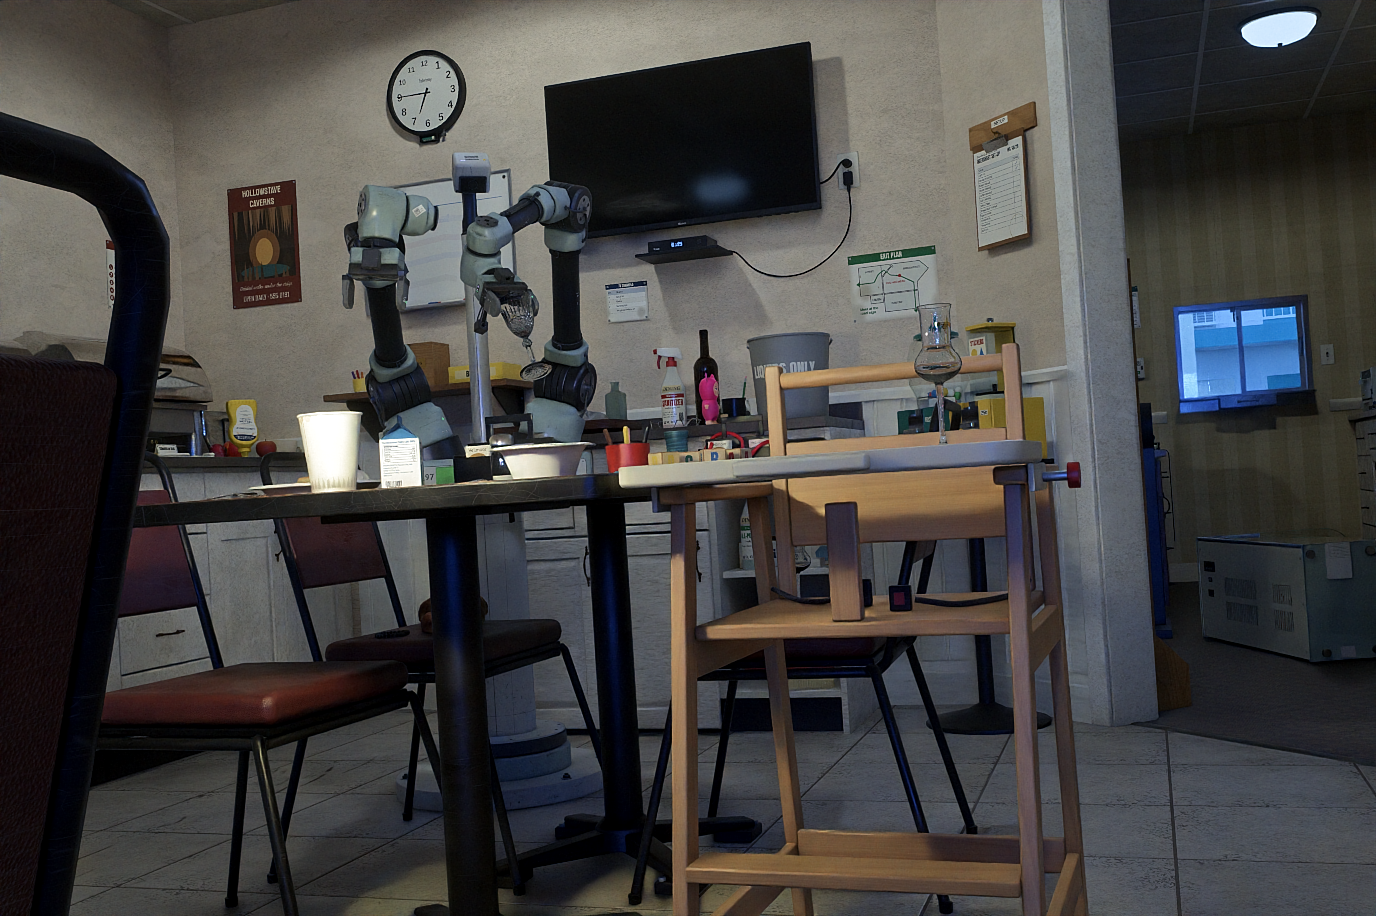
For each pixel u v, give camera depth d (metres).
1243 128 7.805
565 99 4.554
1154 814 2.761
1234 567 5.056
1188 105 7.265
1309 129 7.694
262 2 4.983
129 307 0.491
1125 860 2.454
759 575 2.094
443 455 3.305
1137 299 7.990
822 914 2.258
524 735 3.333
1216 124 7.719
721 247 4.339
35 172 0.432
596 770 3.319
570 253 3.271
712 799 2.837
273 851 1.917
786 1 4.399
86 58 4.761
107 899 2.619
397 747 4.078
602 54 4.605
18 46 4.471
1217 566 5.195
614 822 2.637
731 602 4.050
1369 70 6.807
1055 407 3.840
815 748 3.661
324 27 4.955
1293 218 7.722
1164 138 7.943
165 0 4.905
